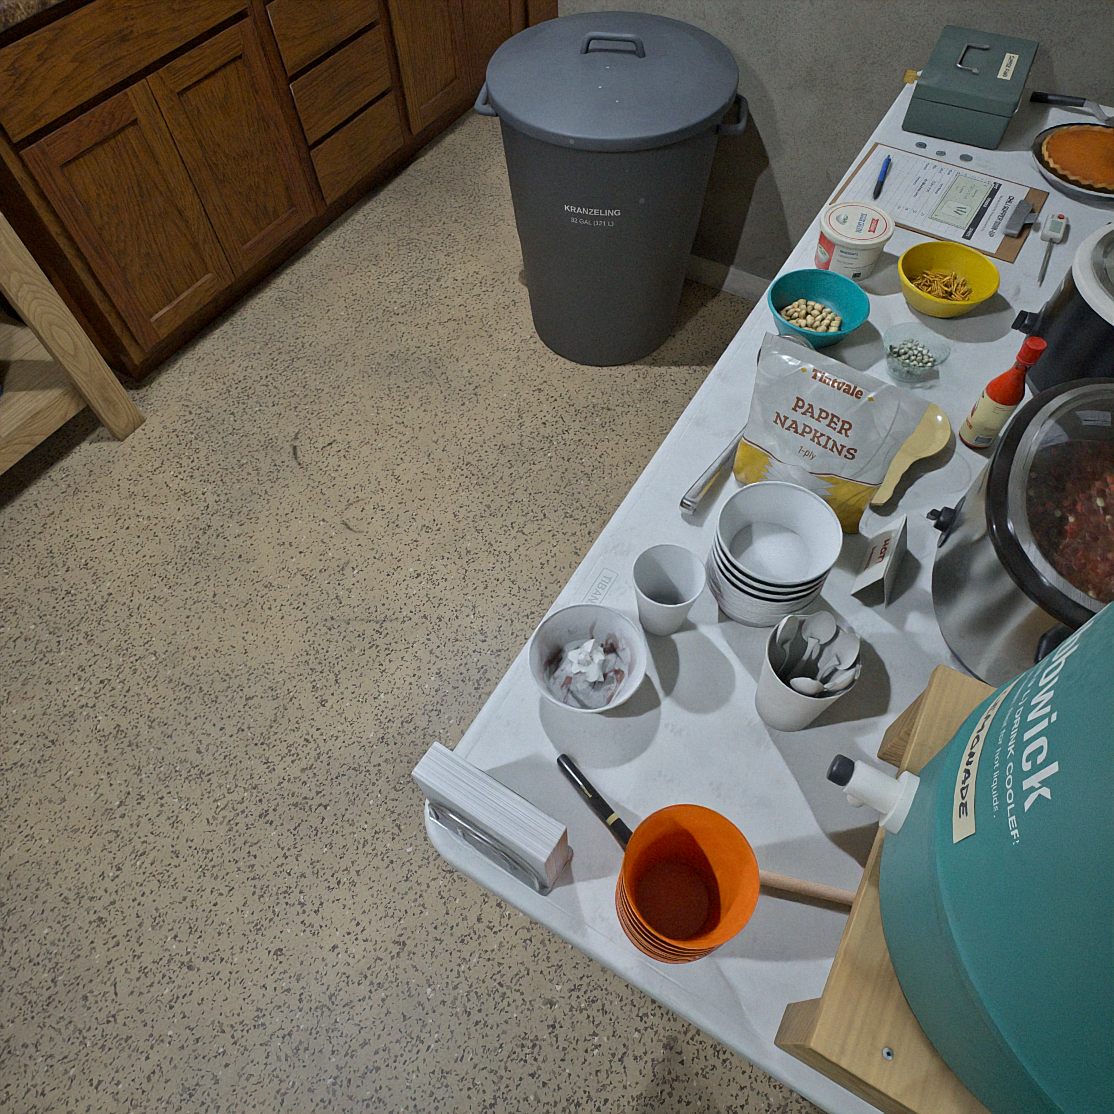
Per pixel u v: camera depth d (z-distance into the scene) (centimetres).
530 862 69.2
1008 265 125.7
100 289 190.5
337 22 215.1
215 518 193.3
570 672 84.9
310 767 158.5
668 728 84.8
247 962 139.4
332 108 226.4
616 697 86.6
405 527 190.5
